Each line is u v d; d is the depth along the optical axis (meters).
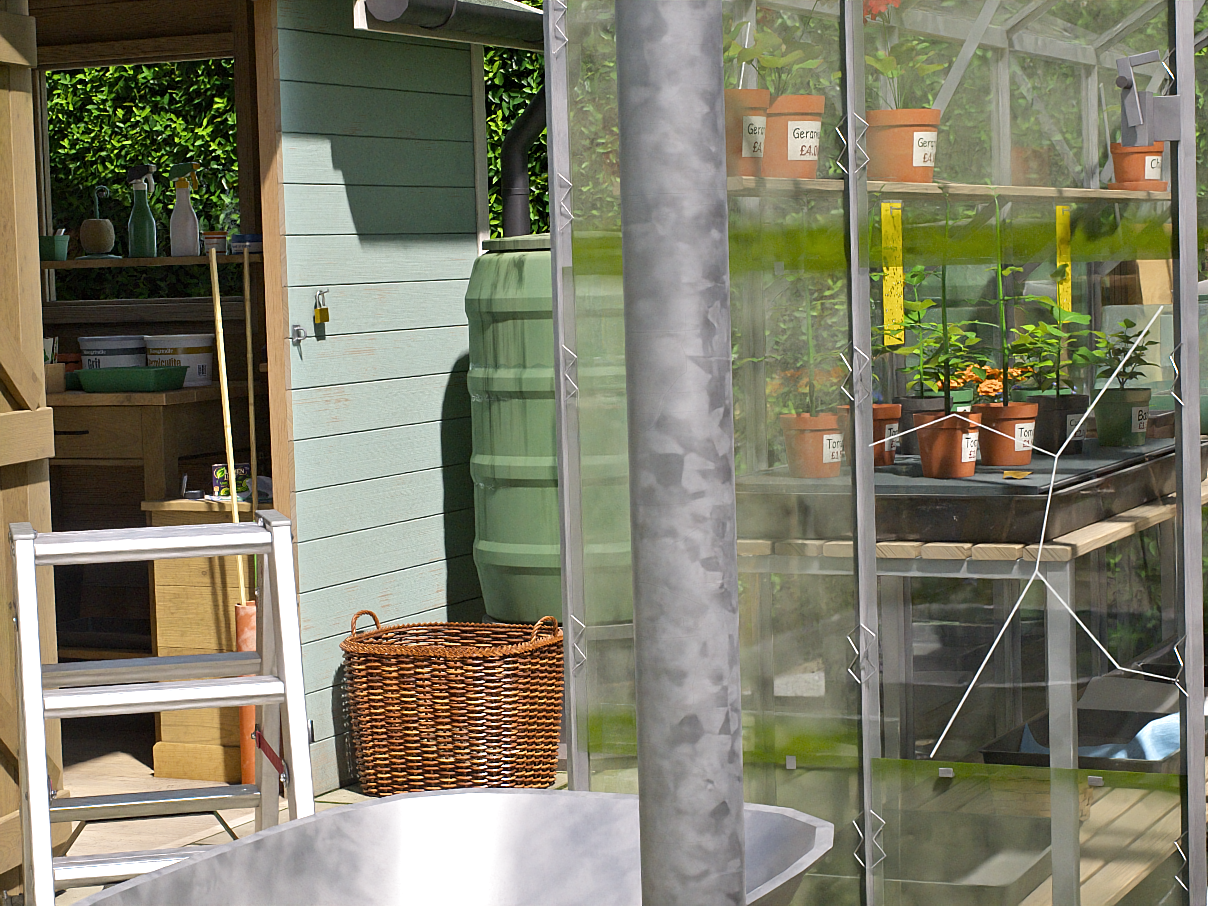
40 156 7.142
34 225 4.973
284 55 5.800
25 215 4.937
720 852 1.213
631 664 6.158
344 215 6.028
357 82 6.077
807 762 6.144
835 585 6.821
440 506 6.430
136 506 7.118
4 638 4.831
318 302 5.898
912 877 3.694
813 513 3.399
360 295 6.092
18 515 4.893
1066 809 3.259
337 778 6.007
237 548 4.183
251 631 5.941
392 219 6.221
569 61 6.520
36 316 4.976
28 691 4.019
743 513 3.441
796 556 3.388
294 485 5.847
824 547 3.362
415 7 5.780
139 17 6.996
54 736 5.026
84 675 4.358
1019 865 3.745
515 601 6.163
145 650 6.519
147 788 6.083
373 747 5.877
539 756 6.057
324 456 5.953
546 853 2.897
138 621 6.809
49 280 7.180
